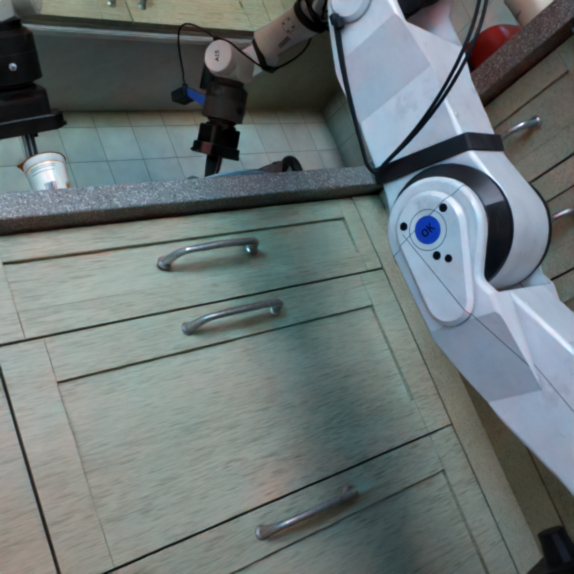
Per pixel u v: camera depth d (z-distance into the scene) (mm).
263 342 1095
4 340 882
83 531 837
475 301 719
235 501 954
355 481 1068
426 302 744
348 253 1272
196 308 1048
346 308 1204
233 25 1731
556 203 1092
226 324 1064
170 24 1619
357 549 1030
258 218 1184
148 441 933
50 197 954
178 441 955
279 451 1021
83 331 941
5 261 925
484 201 726
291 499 999
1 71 1029
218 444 984
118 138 1826
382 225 1339
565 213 1039
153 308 1010
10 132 1077
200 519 918
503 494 1215
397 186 815
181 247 1088
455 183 727
